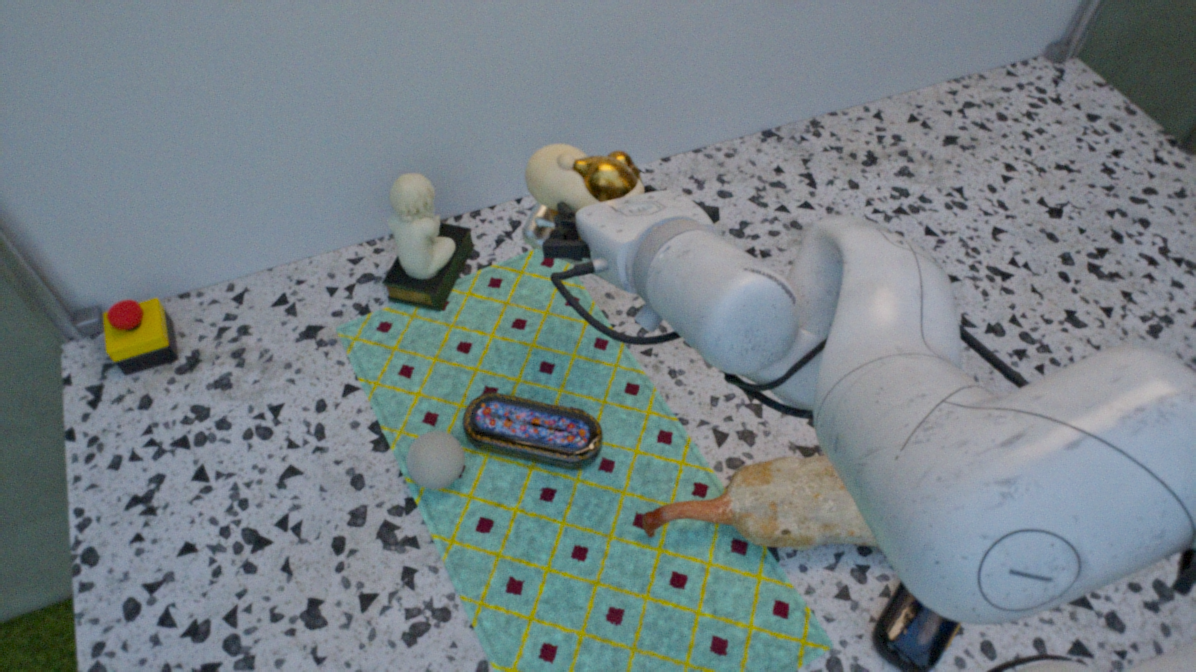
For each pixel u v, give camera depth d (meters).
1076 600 0.885
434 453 0.901
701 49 1.150
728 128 1.299
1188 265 1.185
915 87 1.409
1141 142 1.348
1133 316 1.125
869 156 1.307
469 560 0.895
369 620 0.857
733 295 0.512
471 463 0.965
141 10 0.811
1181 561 0.328
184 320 1.084
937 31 1.320
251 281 1.126
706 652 0.842
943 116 1.373
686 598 0.875
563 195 0.765
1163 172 1.305
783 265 1.165
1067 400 0.313
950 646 0.854
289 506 0.931
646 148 1.260
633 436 0.991
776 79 1.257
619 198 0.758
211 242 1.065
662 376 1.048
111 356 0.994
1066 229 1.222
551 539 0.912
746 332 0.521
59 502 1.477
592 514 0.930
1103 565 0.301
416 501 0.935
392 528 0.919
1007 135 1.348
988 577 0.304
